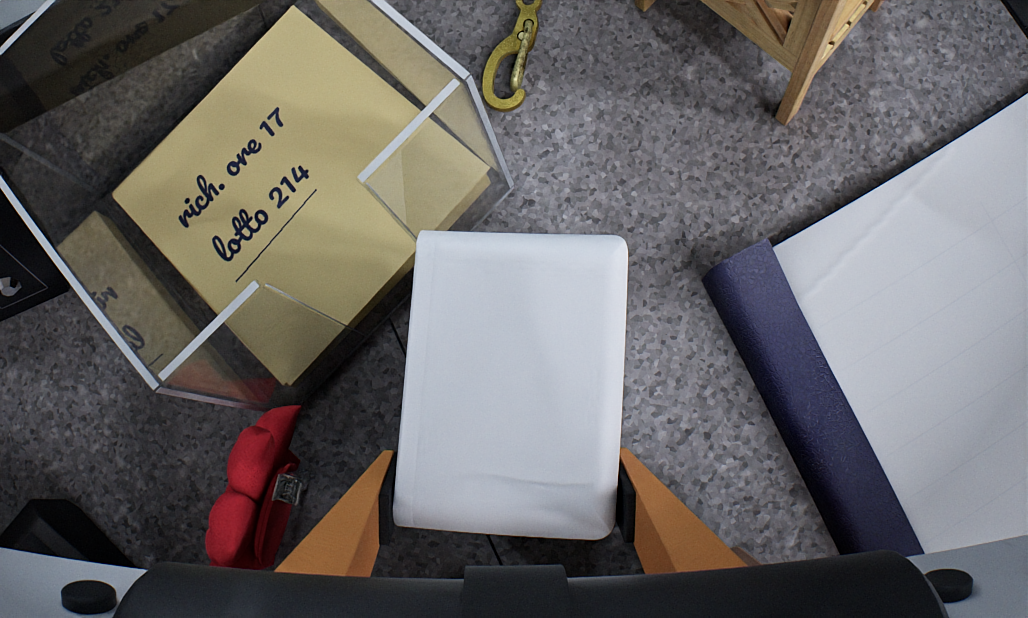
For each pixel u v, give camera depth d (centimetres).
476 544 24.9
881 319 24.7
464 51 31.7
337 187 28.9
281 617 6.5
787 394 24.2
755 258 25.5
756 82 29.2
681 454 24.9
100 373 29.3
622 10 31.2
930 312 24.5
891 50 28.7
